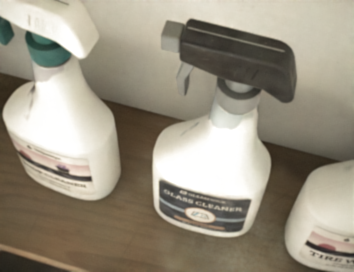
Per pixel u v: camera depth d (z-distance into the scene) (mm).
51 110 466
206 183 475
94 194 569
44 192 593
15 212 579
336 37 477
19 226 570
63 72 433
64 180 550
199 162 462
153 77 601
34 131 493
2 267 1528
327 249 500
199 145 455
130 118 651
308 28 477
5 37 437
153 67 587
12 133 519
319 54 499
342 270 539
